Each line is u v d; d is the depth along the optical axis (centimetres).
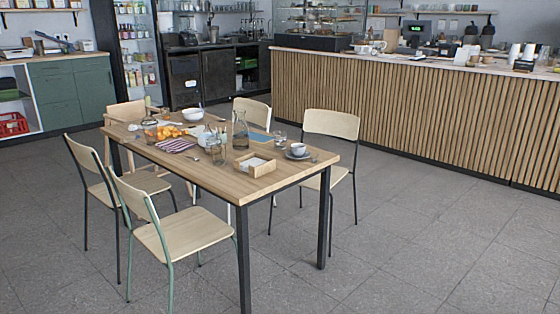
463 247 252.1
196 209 207.4
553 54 462.9
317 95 451.6
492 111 323.5
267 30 721.0
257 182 172.4
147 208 148.0
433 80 351.0
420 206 302.9
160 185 234.6
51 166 375.0
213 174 180.4
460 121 345.8
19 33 447.2
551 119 295.8
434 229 272.1
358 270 230.2
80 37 494.8
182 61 533.8
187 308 201.3
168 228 189.9
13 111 462.8
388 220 283.3
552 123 296.2
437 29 576.4
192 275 225.6
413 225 277.0
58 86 440.0
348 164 381.4
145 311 199.2
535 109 302.9
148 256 242.4
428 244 255.2
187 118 255.2
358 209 298.2
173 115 274.5
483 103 326.7
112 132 238.3
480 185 338.1
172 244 177.4
